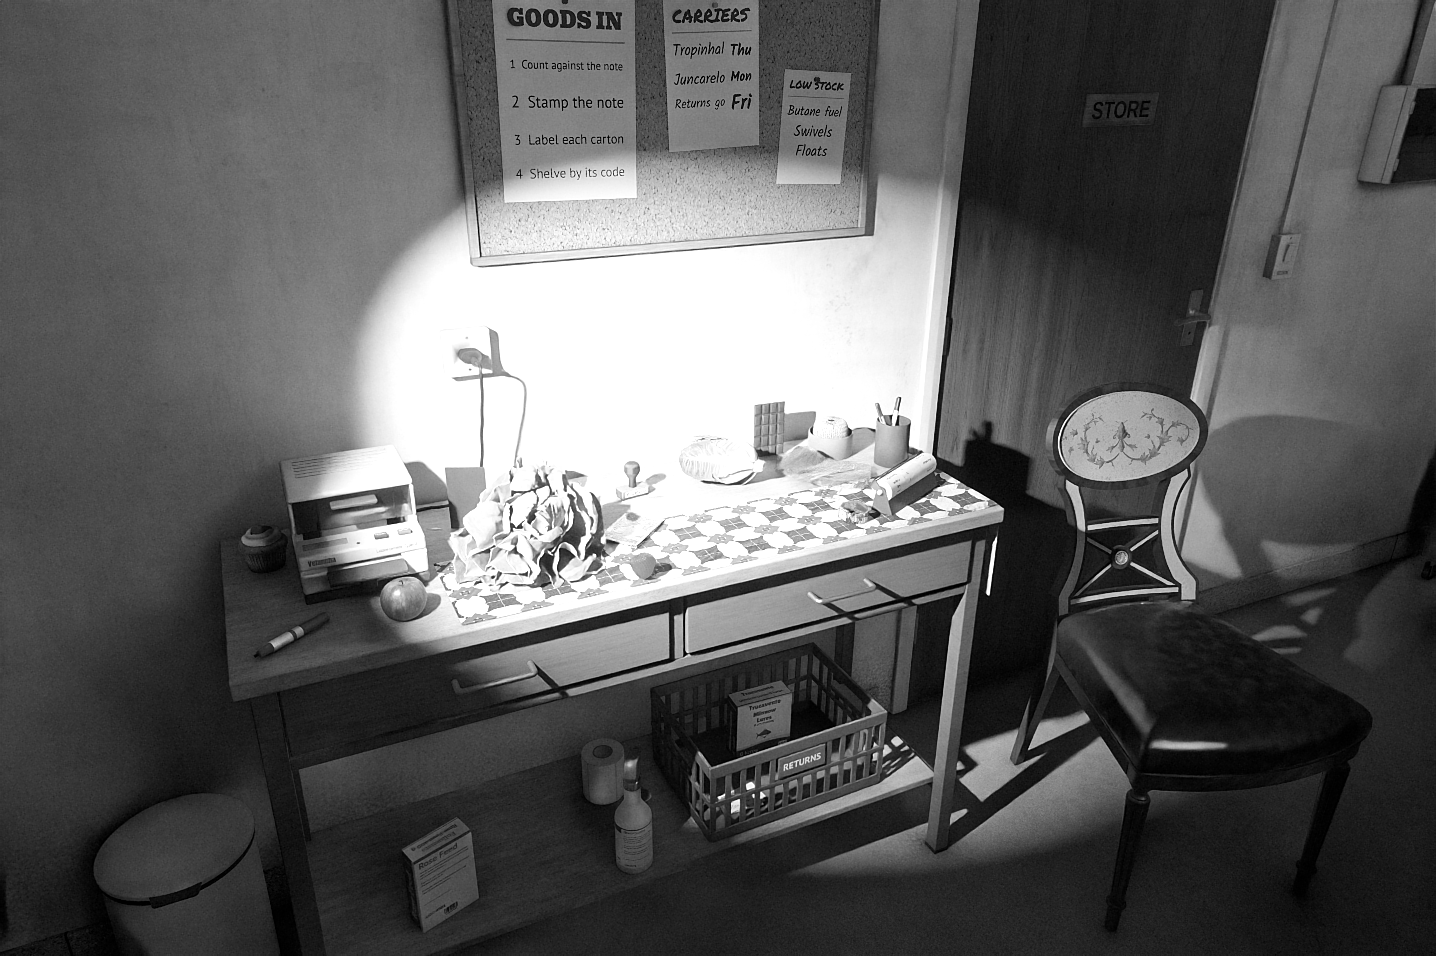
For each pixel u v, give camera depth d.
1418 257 3.041
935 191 2.204
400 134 1.695
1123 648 2.126
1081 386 2.627
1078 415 2.246
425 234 1.771
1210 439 2.935
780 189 2.021
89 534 1.714
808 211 2.067
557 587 1.647
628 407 2.069
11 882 1.876
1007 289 2.398
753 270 2.080
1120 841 2.012
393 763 2.136
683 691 2.255
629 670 1.723
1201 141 2.494
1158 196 2.499
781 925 2.098
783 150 1.991
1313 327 2.950
